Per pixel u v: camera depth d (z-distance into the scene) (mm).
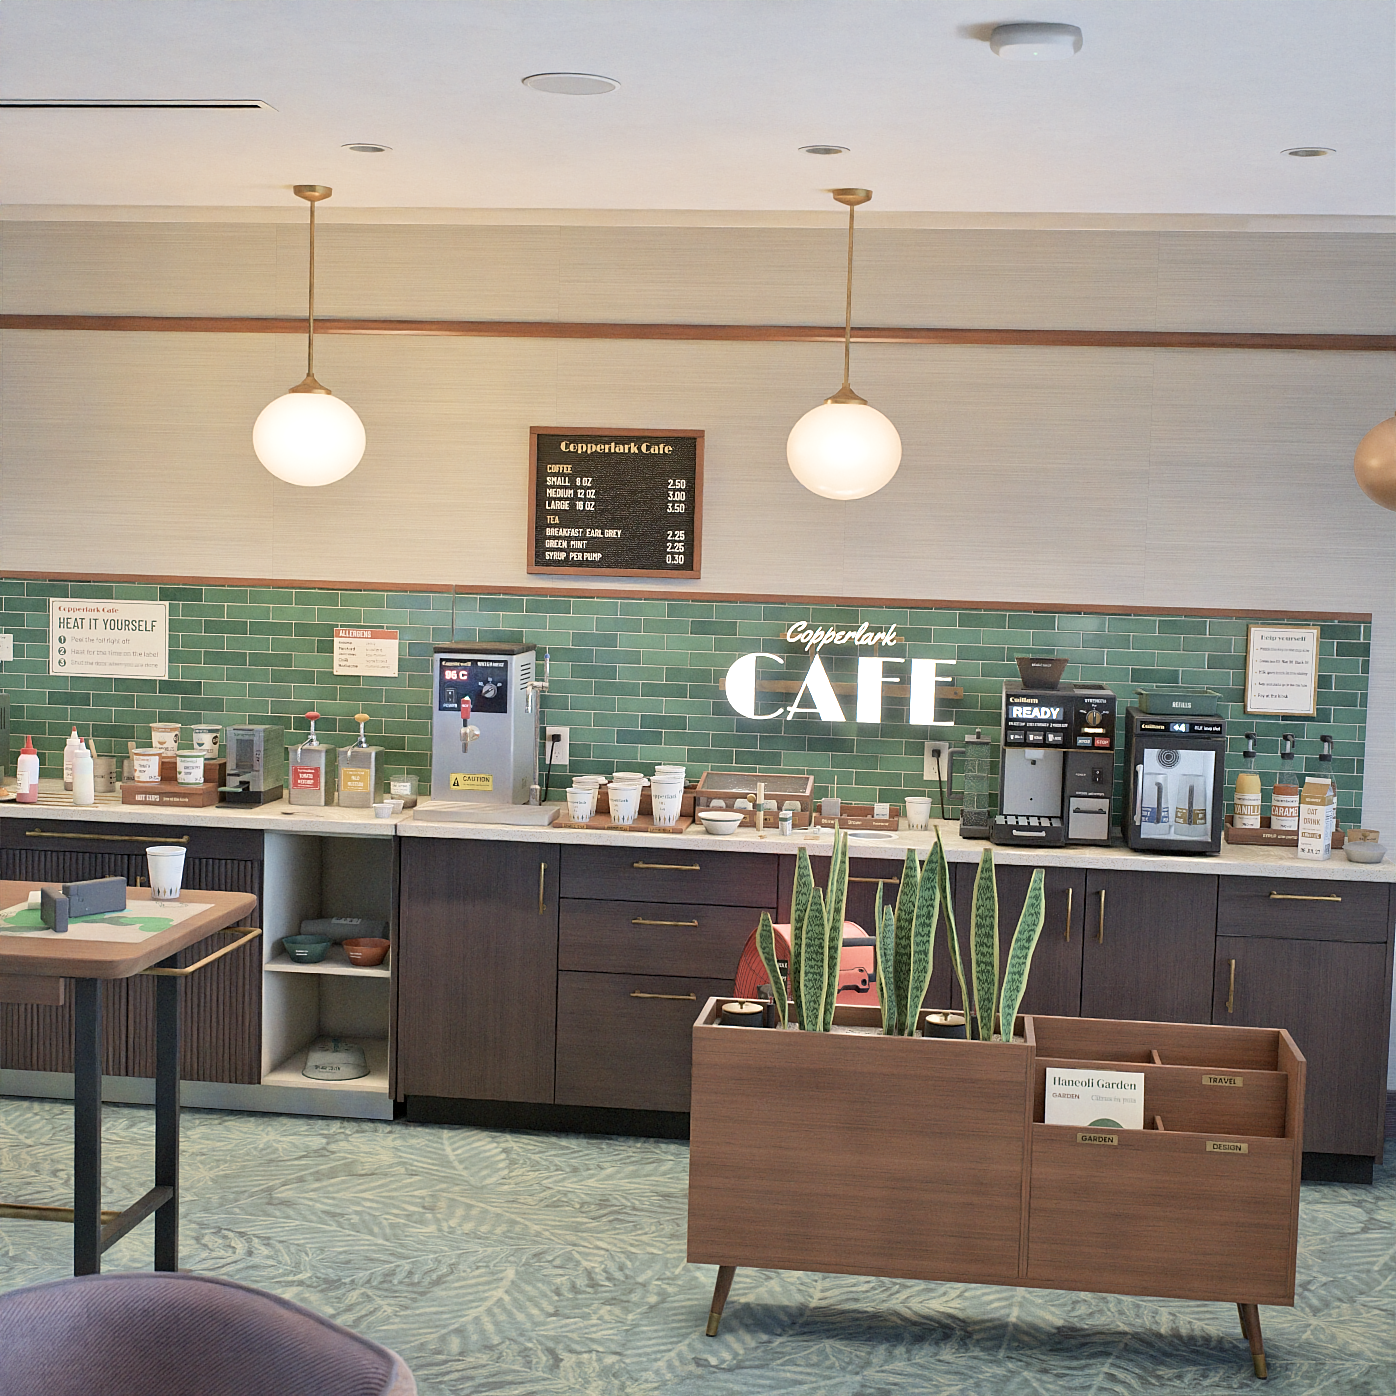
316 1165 5837
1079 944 5909
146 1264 5028
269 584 6743
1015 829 5956
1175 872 5859
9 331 6809
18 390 6819
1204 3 3828
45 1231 5240
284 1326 2769
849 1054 4565
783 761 6573
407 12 4061
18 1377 2739
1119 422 6372
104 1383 2811
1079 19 3971
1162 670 6400
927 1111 4552
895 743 6523
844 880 4719
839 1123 4579
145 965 4273
